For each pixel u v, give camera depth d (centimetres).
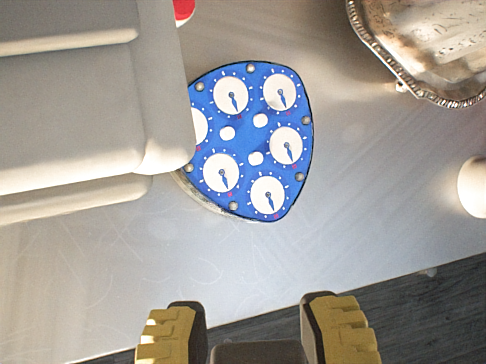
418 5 48.3
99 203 14.1
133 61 13.3
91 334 46.3
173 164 13.7
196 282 49.2
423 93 53.5
